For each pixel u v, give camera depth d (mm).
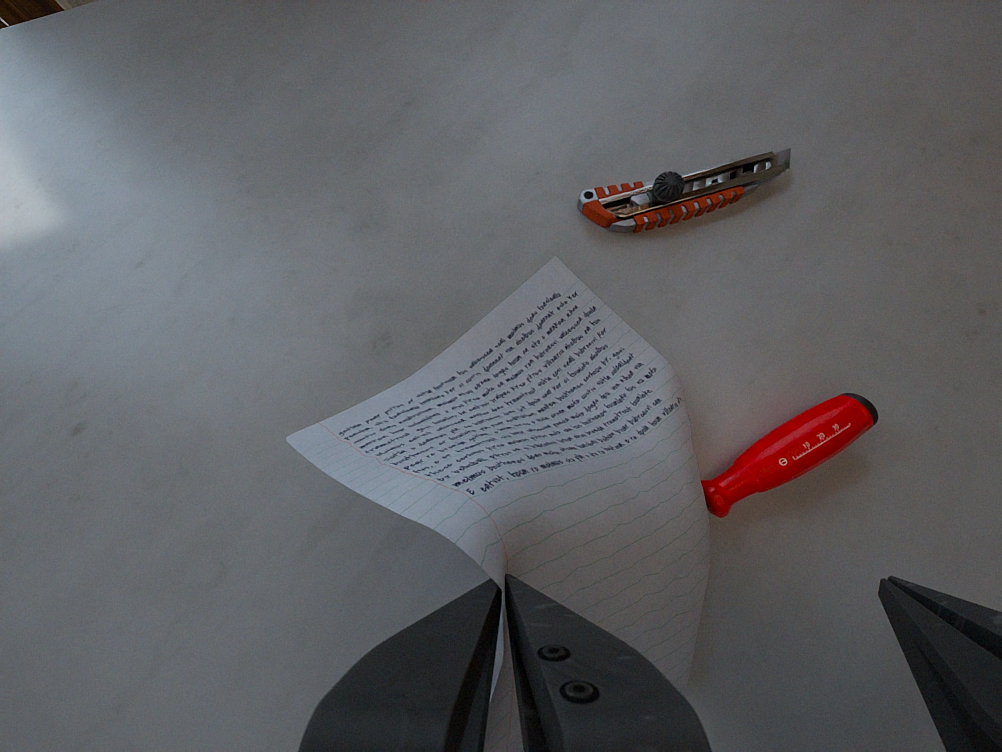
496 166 326
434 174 327
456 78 351
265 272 310
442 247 309
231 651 244
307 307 301
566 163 324
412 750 54
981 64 331
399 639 81
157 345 298
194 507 267
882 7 350
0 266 321
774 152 318
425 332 292
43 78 371
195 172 337
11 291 315
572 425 240
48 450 281
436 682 66
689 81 339
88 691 242
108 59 374
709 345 280
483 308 294
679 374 276
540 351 283
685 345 281
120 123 354
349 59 362
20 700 242
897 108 323
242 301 304
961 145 312
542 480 168
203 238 320
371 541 256
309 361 290
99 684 242
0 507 272
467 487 150
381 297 300
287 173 333
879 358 273
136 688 241
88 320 306
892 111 323
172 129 350
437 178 325
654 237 303
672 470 223
